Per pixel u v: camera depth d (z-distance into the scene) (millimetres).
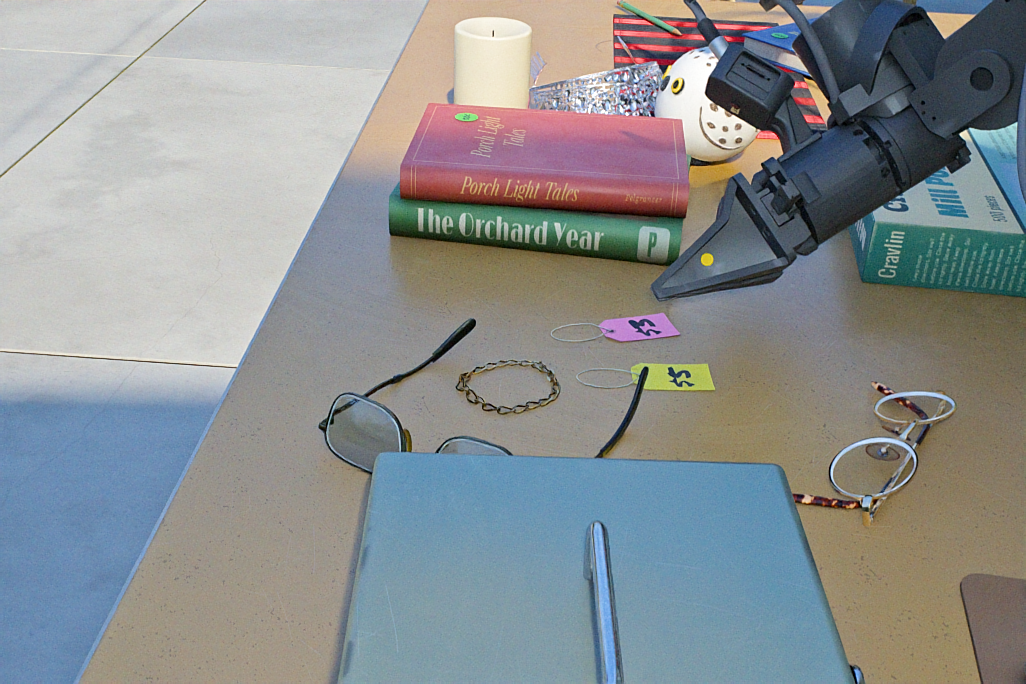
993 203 881
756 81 718
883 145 704
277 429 681
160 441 1931
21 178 2838
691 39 1398
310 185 2865
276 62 3695
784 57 1308
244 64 3665
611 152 910
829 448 685
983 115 661
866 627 559
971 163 951
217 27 4004
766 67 720
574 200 872
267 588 567
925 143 701
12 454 1886
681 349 777
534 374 744
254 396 710
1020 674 532
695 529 488
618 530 485
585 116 979
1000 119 656
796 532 488
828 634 438
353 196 974
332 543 597
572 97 1126
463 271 863
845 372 760
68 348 2171
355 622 435
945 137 673
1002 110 653
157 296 2355
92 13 4097
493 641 428
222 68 3623
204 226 2643
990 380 758
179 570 575
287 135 3150
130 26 3977
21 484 1821
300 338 772
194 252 2530
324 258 873
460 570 461
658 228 868
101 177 2861
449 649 424
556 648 426
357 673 413
